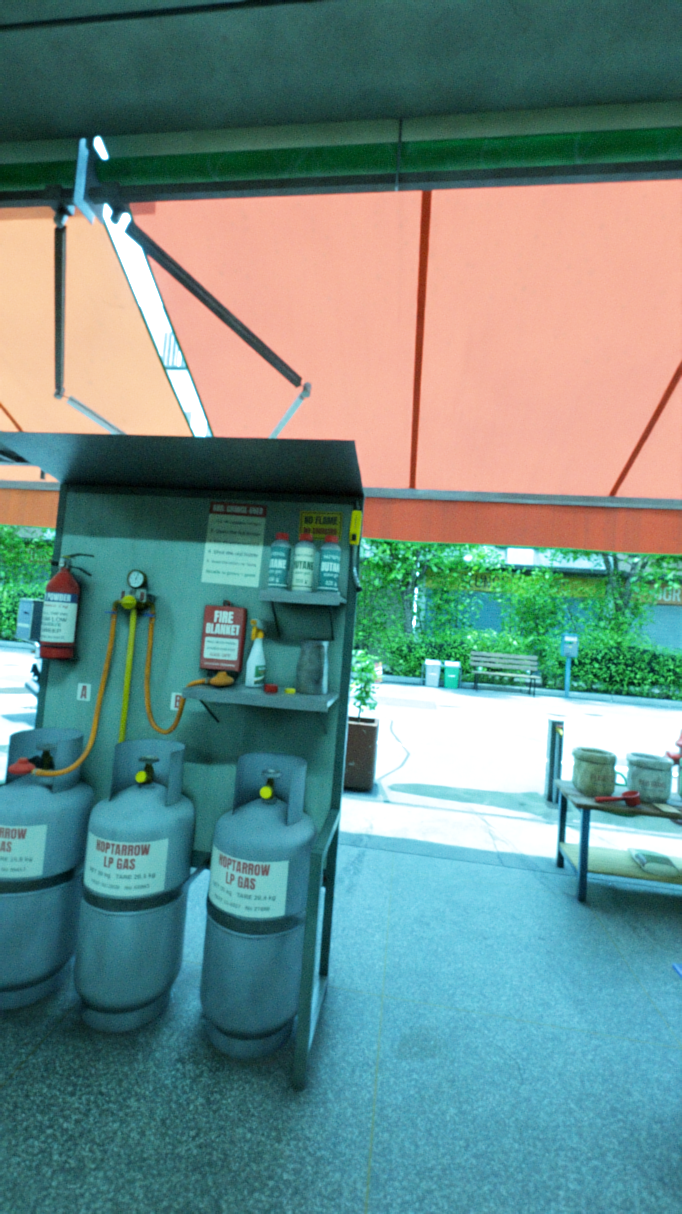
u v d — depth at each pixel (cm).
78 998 159.6
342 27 156.9
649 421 274.8
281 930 142.7
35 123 195.9
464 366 261.6
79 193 202.6
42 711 188.8
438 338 251.0
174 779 159.9
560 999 175.8
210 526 184.2
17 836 152.6
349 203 208.2
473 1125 127.9
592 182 177.0
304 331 256.8
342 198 207.1
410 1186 112.7
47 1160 112.3
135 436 152.7
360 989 173.1
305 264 230.1
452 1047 151.7
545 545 333.1
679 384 254.9
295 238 221.7
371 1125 125.9
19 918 152.2
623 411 272.0
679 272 213.1
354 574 173.1
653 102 177.3
